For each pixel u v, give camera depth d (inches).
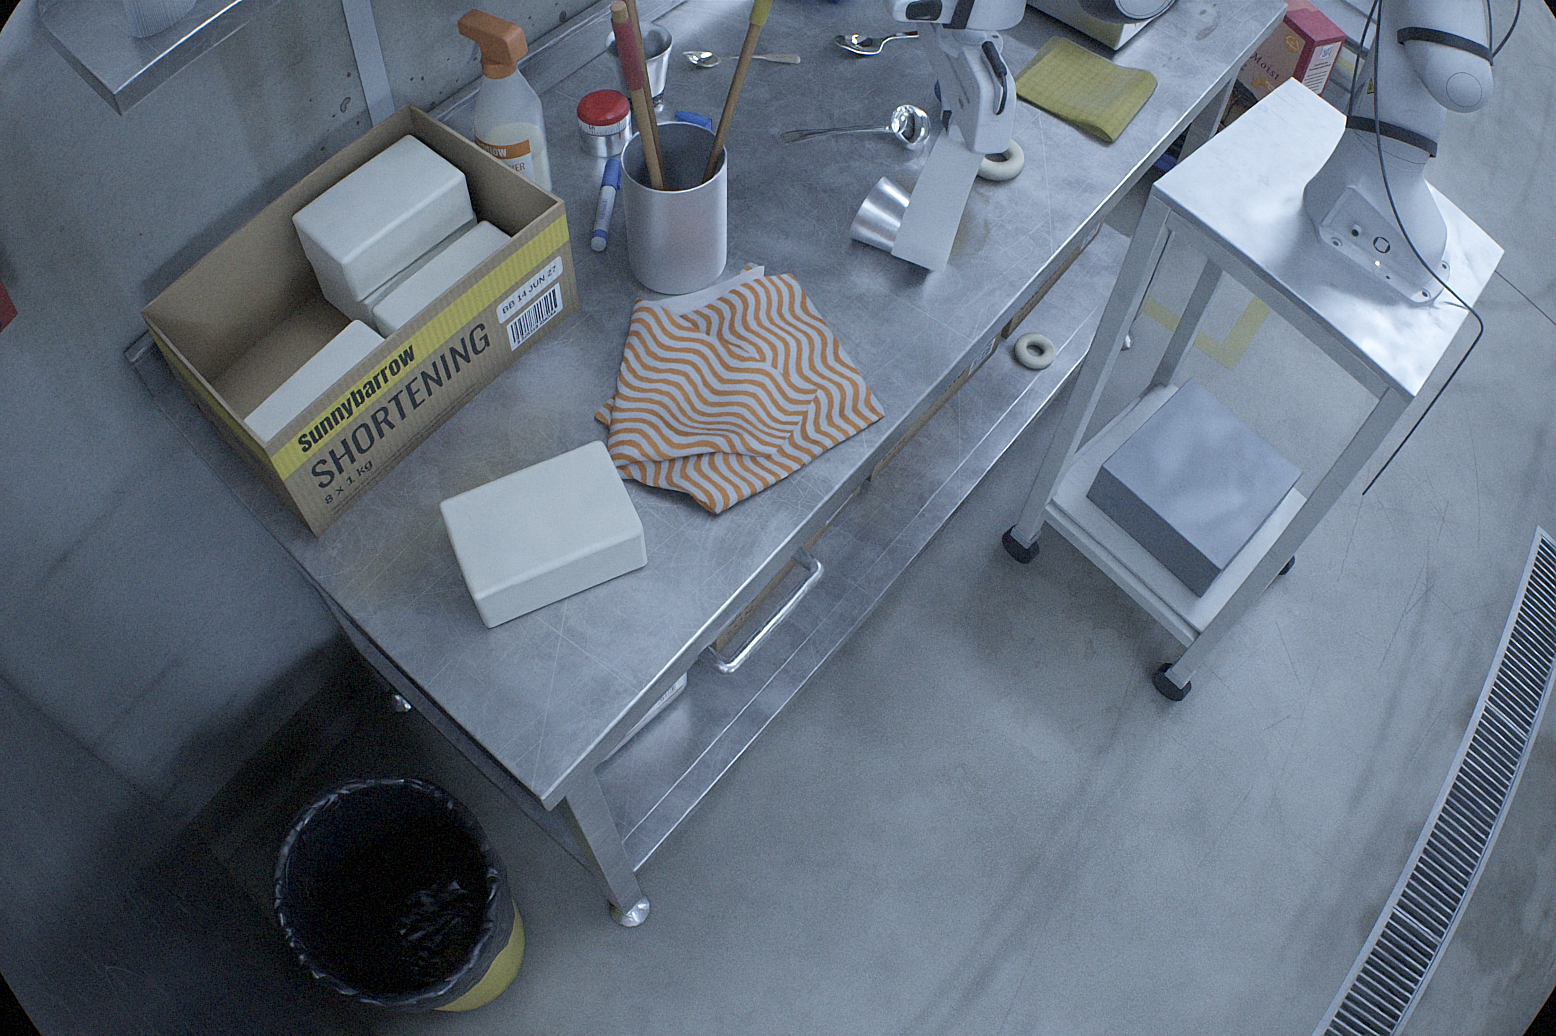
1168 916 68.58
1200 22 59.71
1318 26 81.93
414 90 47.19
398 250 42.34
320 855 56.60
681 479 41.30
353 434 38.82
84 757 48.06
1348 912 68.35
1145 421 77.68
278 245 42.52
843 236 48.92
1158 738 74.96
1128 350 91.90
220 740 62.73
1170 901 69.11
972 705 75.84
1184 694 74.49
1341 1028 64.44
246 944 48.93
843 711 75.31
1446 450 88.69
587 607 39.63
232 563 55.41
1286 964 66.63
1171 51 57.79
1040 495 73.84
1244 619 79.77
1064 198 50.91
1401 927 71.97
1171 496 69.95
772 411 43.90
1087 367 62.55
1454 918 67.59
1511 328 97.24
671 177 46.34
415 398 40.65
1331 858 70.45
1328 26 82.21
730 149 51.47
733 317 45.73
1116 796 72.80
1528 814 71.42
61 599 45.06
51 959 21.77
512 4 48.67
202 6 25.48
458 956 64.54
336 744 72.16
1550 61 132.86
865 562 69.88
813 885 69.30
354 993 49.60
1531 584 82.41
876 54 55.68
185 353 41.31
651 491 42.09
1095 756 74.22
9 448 37.87
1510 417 91.24
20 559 41.35
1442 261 49.36
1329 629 79.55
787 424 43.56
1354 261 48.60
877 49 55.66
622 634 39.17
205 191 40.54
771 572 41.78
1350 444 50.05
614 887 57.77
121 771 55.32
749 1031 64.38
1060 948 67.52
